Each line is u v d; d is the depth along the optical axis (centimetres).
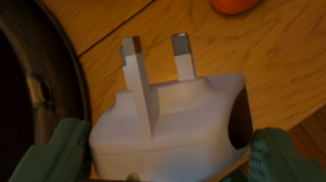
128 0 32.6
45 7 33.4
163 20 32.1
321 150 100.1
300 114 30.3
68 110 32.1
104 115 15.0
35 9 32.4
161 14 32.2
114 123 14.1
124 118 14.2
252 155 14.7
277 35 31.0
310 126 100.9
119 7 32.7
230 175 88.9
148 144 12.5
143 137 12.6
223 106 12.8
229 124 12.8
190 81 13.6
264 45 31.0
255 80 30.9
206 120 12.3
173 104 13.5
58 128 13.4
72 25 33.0
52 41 32.6
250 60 31.0
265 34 31.1
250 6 29.9
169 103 13.6
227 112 12.7
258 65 30.9
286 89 30.5
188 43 14.2
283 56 30.8
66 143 12.5
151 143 12.5
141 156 12.6
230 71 31.2
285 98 30.5
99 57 32.5
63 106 32.2
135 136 12.9
